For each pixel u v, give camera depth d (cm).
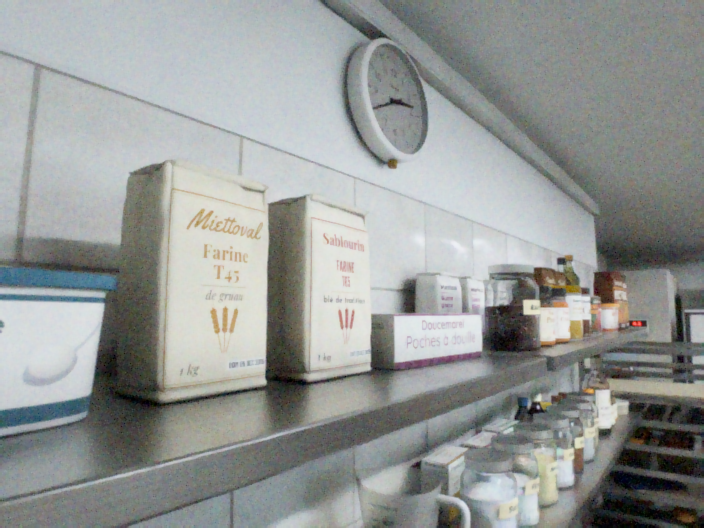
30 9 42.5
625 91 128.2
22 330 23.4
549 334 85.6
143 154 50.7
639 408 197.1
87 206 45.6
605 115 144.6
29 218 41.3
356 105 79.5
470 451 78.4
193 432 24.7
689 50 106.2
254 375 38.7
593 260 245.0
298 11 73.1
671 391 178.6
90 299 26.9
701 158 183.0
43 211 42.3
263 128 65.4
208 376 34.6
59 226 43.4
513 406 135.0
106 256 46.8
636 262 522.7
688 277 490.9
